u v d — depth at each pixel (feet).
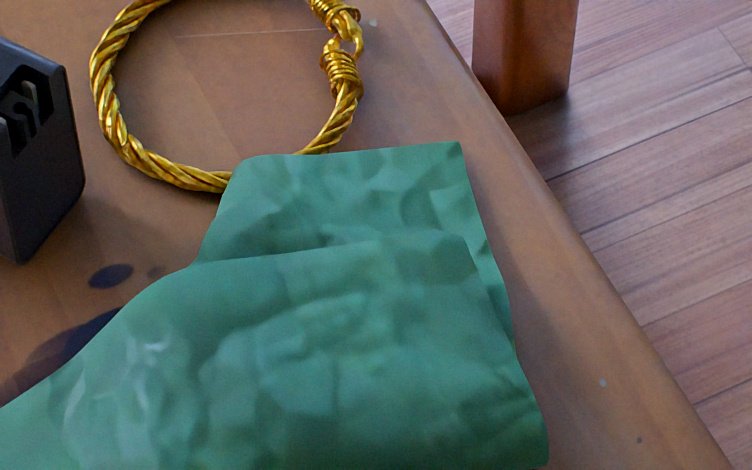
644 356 1.919
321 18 2.096
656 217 5.000
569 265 1.970
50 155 1.919
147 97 2.074
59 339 1.923
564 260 1.973
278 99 2.073
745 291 4.890
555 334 1.930
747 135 5.129
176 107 2.067
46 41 2.111
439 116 2.062
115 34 2.088
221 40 2.112
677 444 1.869
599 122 5.149
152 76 2.088
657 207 5.015
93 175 2.024
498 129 2.057
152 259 1.973
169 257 1.974
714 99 5.187
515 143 2.054
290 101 2.071
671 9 5.339
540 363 1.913
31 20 2.125
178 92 2.077
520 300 1.949
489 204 2.007
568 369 1.910
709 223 4.991
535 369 1.910
